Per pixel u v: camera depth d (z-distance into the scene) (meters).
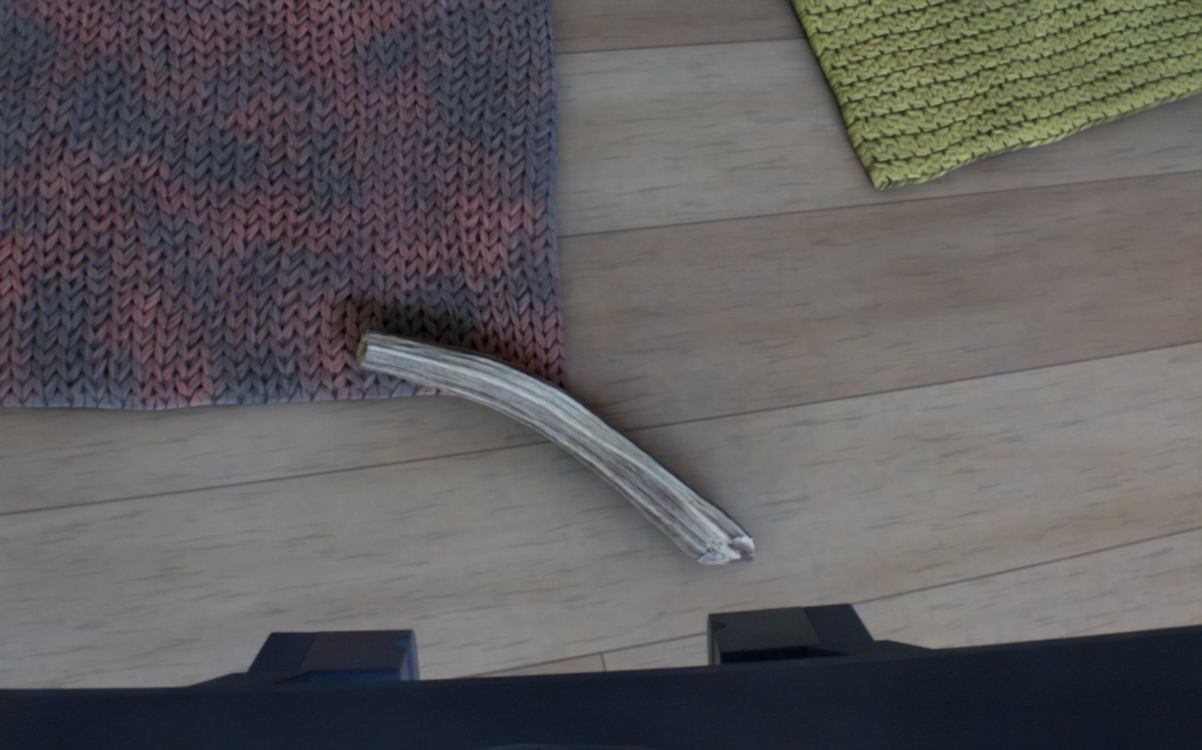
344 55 0.360
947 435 0.366
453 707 0.120
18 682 0.296
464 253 0.350
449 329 0.342
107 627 0.305
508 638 0.324
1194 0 0.433
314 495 0.325
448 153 0.358
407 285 0.344
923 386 0.369
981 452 0.367
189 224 0.337
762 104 0.387
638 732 0.113
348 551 0.322
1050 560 0.361
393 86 0.360
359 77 0.359
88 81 0.343
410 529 0.327
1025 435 0.371
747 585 0.341
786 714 0.115
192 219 0.337
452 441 0.337
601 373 0.351
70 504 0.312
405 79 0.362
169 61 0.348
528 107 0.366
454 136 0.360
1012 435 0.370
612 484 0.335
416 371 0.331
